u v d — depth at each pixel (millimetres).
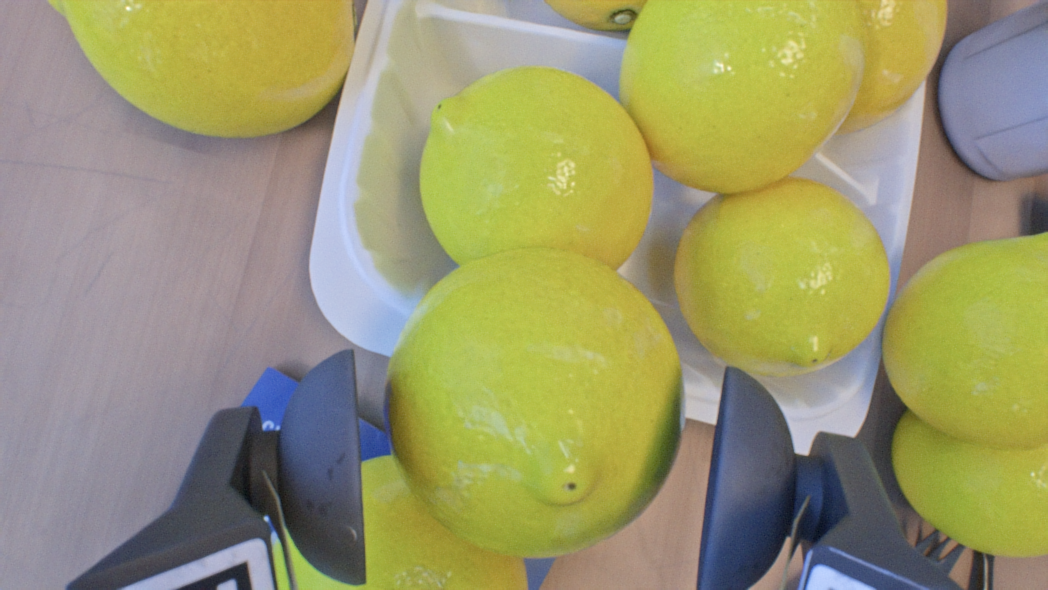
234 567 63
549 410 87
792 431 183
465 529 99
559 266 103
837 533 67
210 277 163
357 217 144
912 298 175
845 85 133
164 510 156
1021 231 269
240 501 68
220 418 88
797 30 125
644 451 95
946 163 256
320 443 81
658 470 99
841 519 72
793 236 151
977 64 237
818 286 149
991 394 153
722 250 161
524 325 92
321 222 144
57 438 150
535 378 88
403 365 101
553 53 178
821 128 138
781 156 142
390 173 165
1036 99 217
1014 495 179
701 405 173
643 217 146
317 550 82
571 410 88
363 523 80
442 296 104
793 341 153
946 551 242
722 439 82
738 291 156
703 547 108
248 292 166
